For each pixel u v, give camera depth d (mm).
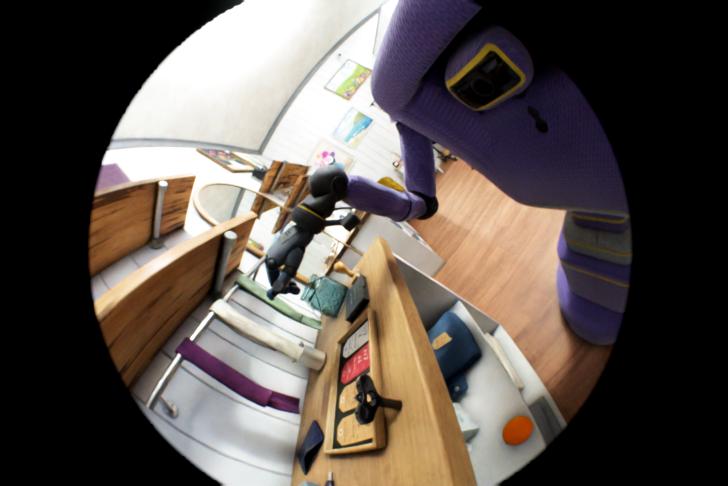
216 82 965
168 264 213
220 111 1321
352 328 350
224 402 247
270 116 2304
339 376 293
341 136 2709
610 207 102
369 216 1454
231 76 1067
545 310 607
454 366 462
